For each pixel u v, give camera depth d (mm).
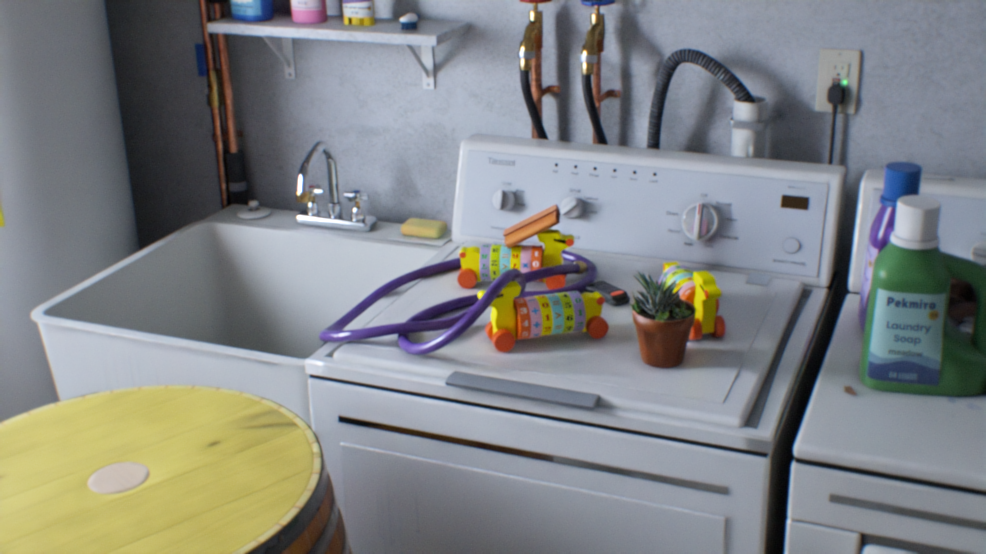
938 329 1625
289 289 2526
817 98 2159
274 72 2575
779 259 2035
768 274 2044
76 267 2381
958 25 2033
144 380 2072
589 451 1673
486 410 1716
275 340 2581
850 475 1535
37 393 2416
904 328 1630
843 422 1595
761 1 2141
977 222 1916
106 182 2409
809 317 1903
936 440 1547
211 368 2000
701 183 2078
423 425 1765
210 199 2760
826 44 2125
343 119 2552
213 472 1541
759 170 2046
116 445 1610
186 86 2673
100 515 1456
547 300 1786
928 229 1597
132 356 2059
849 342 1817
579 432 1668
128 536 1414
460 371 1731
